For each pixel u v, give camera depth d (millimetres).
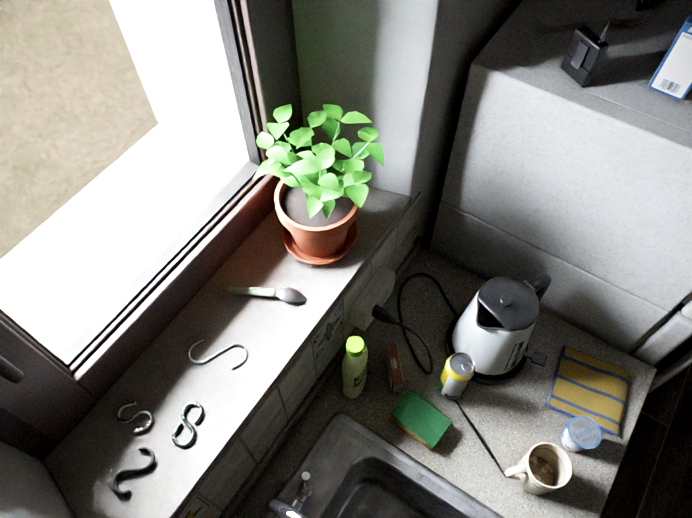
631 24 967
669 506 1896
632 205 948
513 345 1077
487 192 1129
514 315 1038
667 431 2031
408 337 1258
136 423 899
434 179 1234
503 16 1067
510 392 1188
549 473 1093
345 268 1052
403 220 1136
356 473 1178
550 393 1177
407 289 1324
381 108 972
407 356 1234
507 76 905
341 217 968
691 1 1008
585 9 998
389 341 1253
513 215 1136
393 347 1175
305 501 1074
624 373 1194
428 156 1101
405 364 1224
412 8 795
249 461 1016
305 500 1029
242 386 931
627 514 1884
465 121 1023
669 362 2171
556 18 984
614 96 878
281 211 957
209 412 908
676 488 1926
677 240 948
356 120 881
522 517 1059
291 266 1055
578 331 1263
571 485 1088
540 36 958
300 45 917
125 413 908
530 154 993
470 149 1068
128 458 870
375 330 1268
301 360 990
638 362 1222
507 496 1079
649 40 950
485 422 1155
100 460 869
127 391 927
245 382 934
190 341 975
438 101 981
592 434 1072
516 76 904
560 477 1055
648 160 867
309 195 989
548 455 1083
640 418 2056
